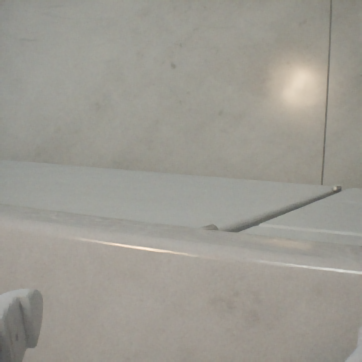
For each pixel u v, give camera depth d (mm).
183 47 1115
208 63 1096
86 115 1201
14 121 1274
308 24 1022
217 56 1089
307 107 1026
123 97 1167
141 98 1151
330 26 1007
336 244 213
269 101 1053
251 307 191
